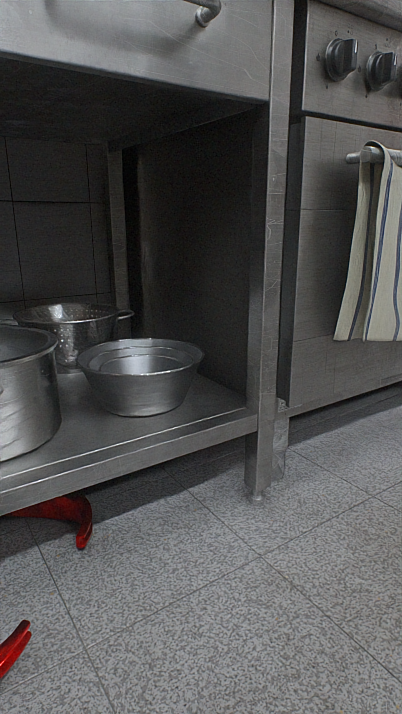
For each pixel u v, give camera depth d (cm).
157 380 75.3
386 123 81.5
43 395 68.5
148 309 125.8
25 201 114.8
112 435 73.8
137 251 125.5
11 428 64.4
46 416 69.7
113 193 120.3
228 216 89.5
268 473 87.2
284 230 79.6
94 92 66.5
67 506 81.8
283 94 67.9
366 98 77.2
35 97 69.1
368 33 73.9
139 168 116.7
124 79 56.4
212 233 94.9
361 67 74.8
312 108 71.1
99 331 100.4
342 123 74.8
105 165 119.0
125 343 95.0
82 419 79.8
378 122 80.3
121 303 129.2
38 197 116.1
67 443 71.2
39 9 48.1
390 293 83.2
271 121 67.9
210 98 69.8
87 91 66.0
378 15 71.9
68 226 122.1
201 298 102.5
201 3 53.0
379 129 80.2
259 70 65.0
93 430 75.6
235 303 92.3
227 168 87.4
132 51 54.5
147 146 111.4
